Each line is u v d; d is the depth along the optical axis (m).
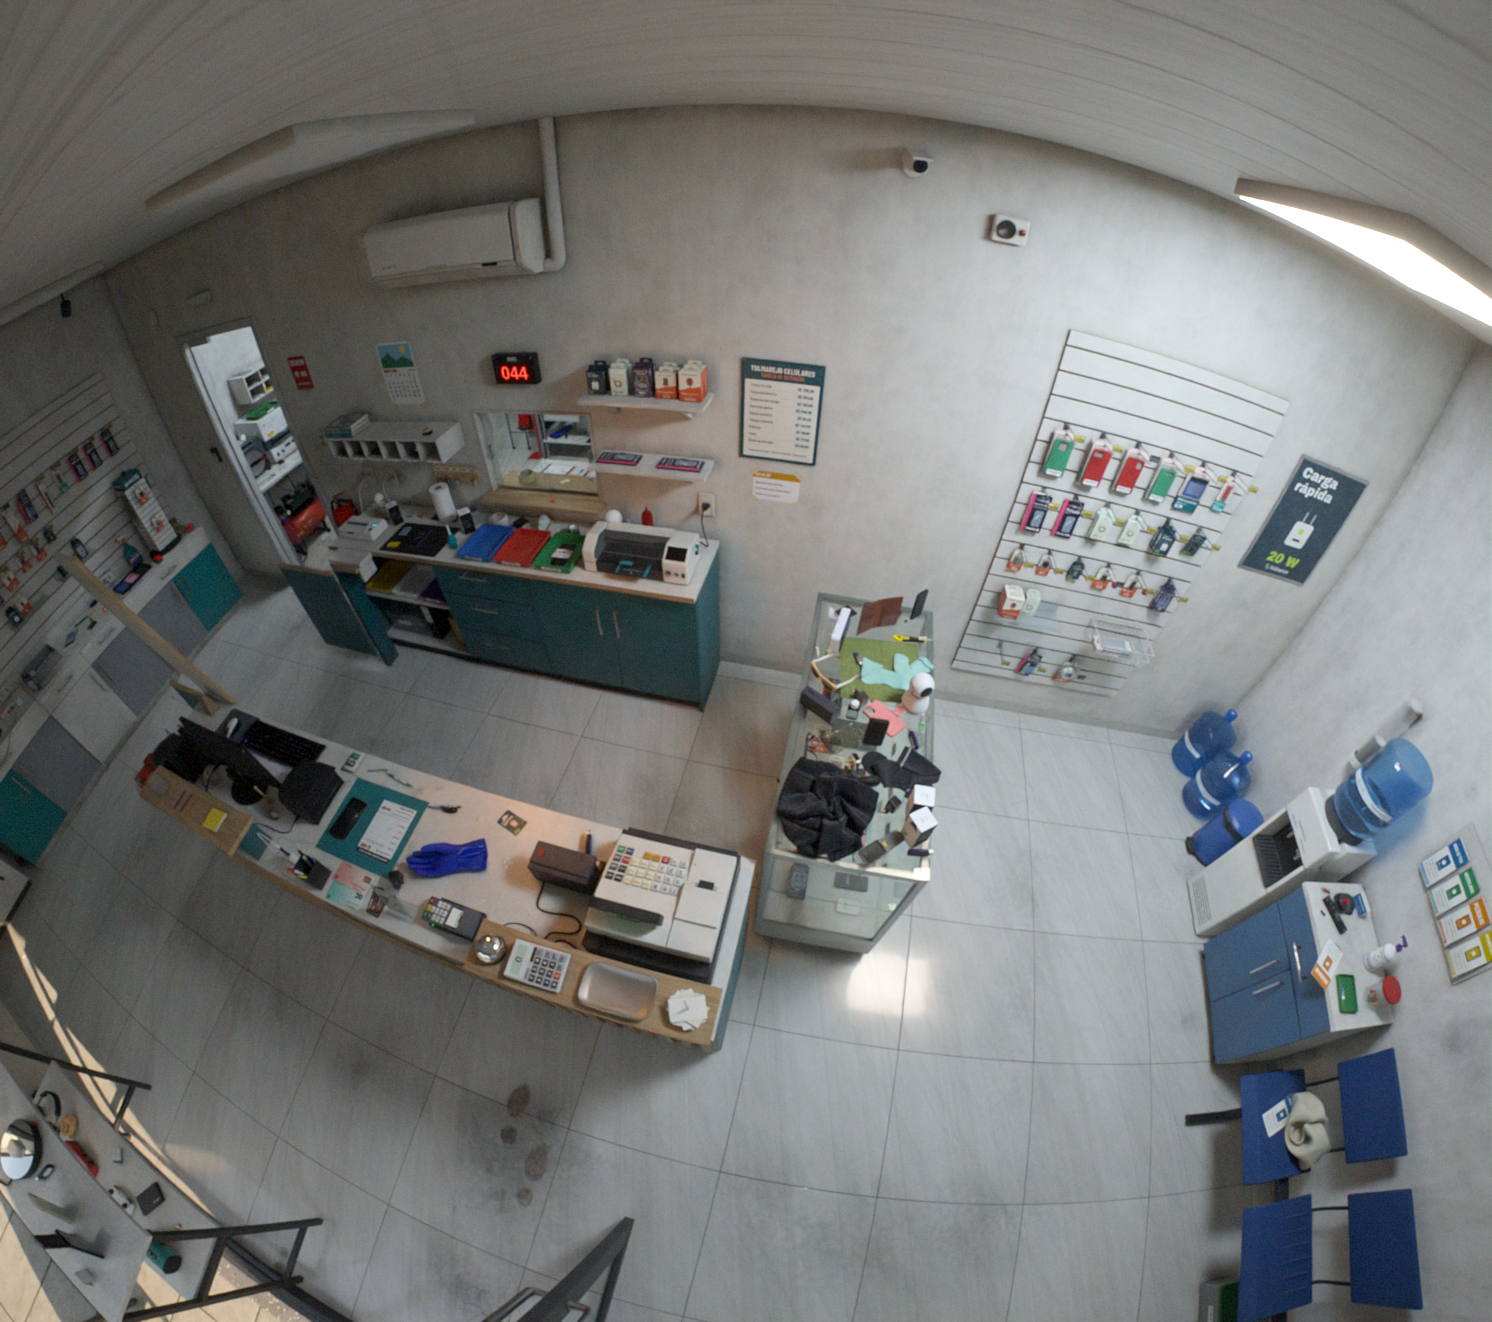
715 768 2.936
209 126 0.425
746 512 2.648
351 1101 1.697
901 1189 1.622
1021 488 2.215
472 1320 1.172
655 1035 1.871
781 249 1.772
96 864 2.151
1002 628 2.773
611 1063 1.953
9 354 1.570
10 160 0.187
